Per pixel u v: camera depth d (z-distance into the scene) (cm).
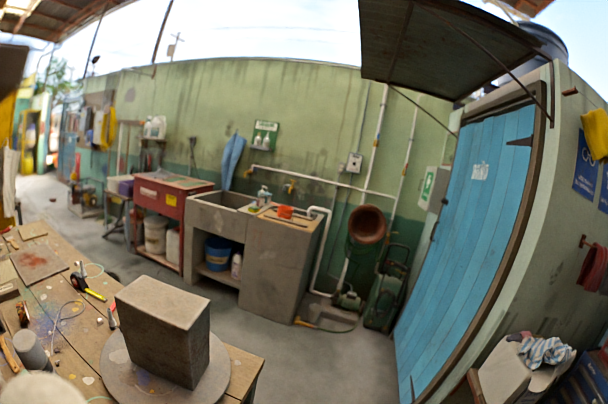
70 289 58.5
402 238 214.4
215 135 247.0
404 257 217.0
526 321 61.2
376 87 194.2
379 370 153.8
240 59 213.9
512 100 76.4
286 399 122.1
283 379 138.2
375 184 212.5
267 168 233.8
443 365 89.2
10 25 176.5
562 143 46.6
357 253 215.3
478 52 75.2
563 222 51.2
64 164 398.8
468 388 73.3
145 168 283.3
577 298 49.9
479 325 76.8
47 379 9.2
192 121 251.8
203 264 228.0
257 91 225.1
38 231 78.6
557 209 51.7
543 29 69.1
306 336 185.5
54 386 9.1
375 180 211.8
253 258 190.6
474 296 87.1
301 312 217.2
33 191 319.7
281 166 233.8
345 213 225.4
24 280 48.1
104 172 315.3
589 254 43.2
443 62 100.4
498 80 127.4
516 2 136.2
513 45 53.7
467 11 51.6
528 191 63.1
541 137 56.3
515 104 76.8
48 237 79.9
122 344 44.4
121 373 36.6
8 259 51.6
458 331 89.5
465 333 82.9
